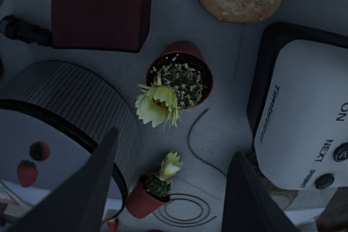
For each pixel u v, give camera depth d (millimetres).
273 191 249
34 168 194
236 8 172
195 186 361
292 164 163
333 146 145
